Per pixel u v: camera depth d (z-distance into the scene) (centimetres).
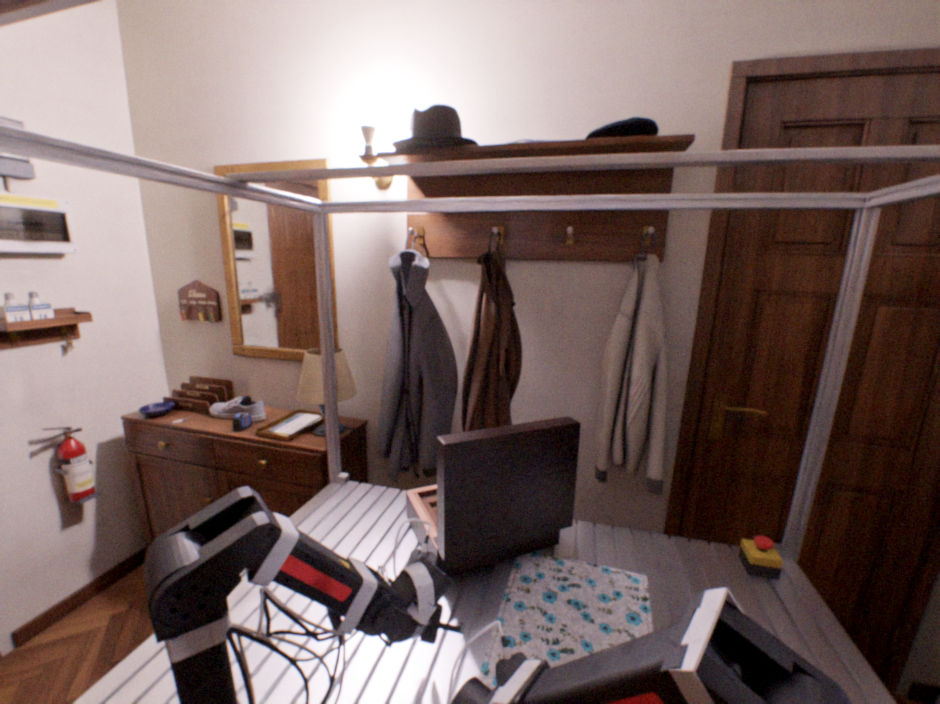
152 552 38.7
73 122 157.0
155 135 175.1
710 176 123.5
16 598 150.9
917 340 118.3
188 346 195.7
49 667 144.4
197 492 167.6
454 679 70.9
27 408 150.9
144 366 193.1
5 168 135.1
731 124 118.2
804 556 140.1
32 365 151.4
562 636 79.1
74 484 161.1
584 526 114.3
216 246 178.7
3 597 147.0
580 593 89.9
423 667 72.8
